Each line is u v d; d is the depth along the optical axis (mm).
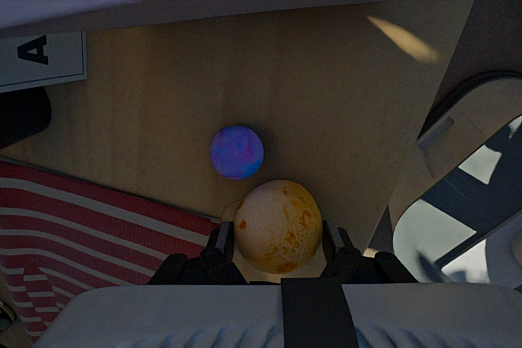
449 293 51
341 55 194
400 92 194
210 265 171
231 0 92
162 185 274
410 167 758
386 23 180
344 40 190
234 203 262
